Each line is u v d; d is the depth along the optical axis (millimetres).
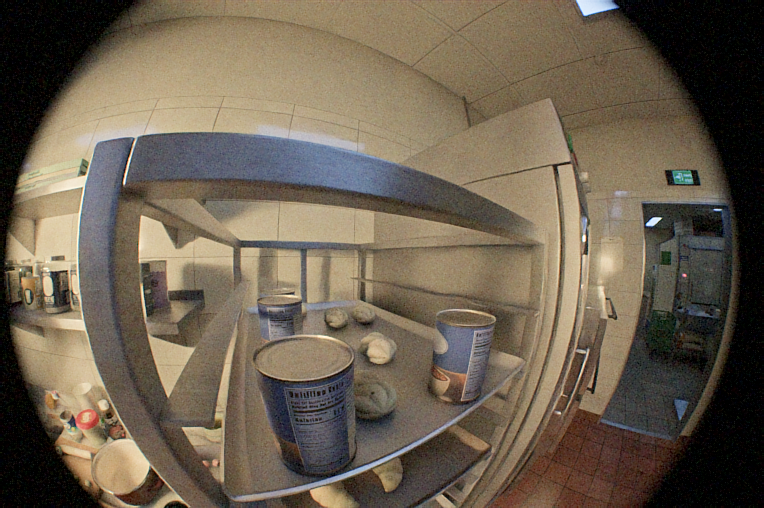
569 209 267
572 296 270
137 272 57
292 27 539
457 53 753
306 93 665
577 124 1008
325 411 111
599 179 1020
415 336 459
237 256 549
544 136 276
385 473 241
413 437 163
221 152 59
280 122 636
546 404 279
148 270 327
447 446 318
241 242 553
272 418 111
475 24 491
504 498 592
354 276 852
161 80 317
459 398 209
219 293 592
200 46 349
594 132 923
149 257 448
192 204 128
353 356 139
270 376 103
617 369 856
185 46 305
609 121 740
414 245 510
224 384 593
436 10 454
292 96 638
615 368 876
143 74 247
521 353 273
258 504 71
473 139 430
